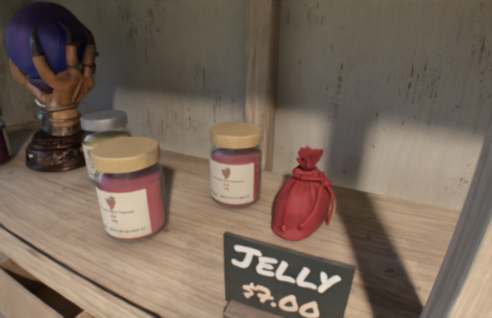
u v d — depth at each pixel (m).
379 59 0.397
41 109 0.456
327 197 0.330
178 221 0.339
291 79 0.456
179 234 0.316
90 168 0.399
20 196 0.368
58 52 0.396
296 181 0.302
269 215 0.358
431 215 0.367
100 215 0.342
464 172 0.399
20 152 0.514
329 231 0.331
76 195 0.381
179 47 0.516
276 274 0.193
